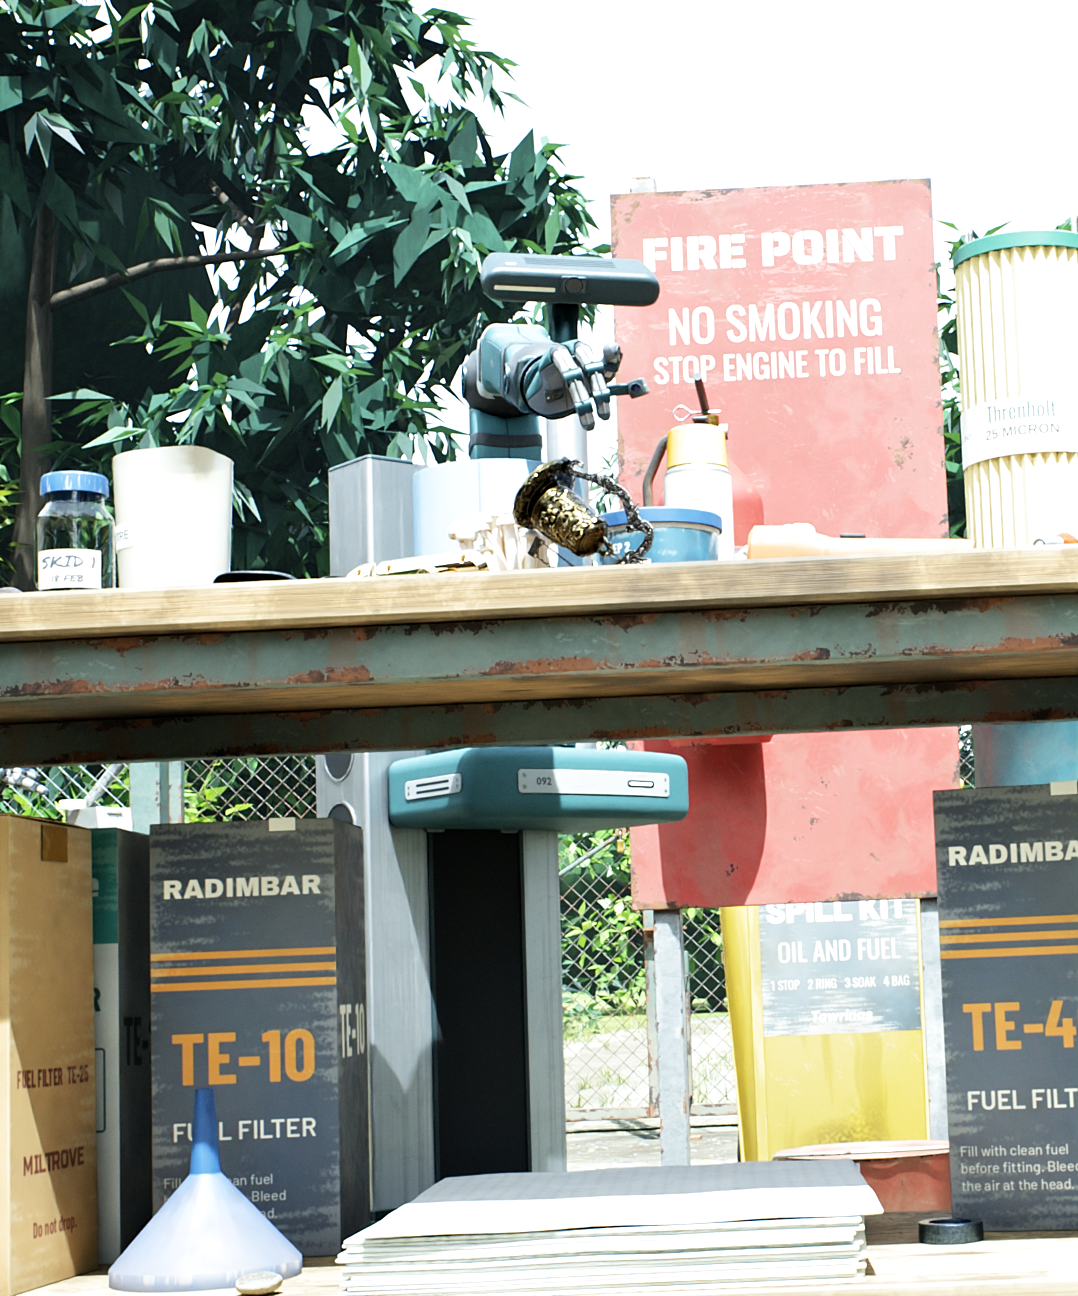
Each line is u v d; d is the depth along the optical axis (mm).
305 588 1757
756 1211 1773
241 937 2091
